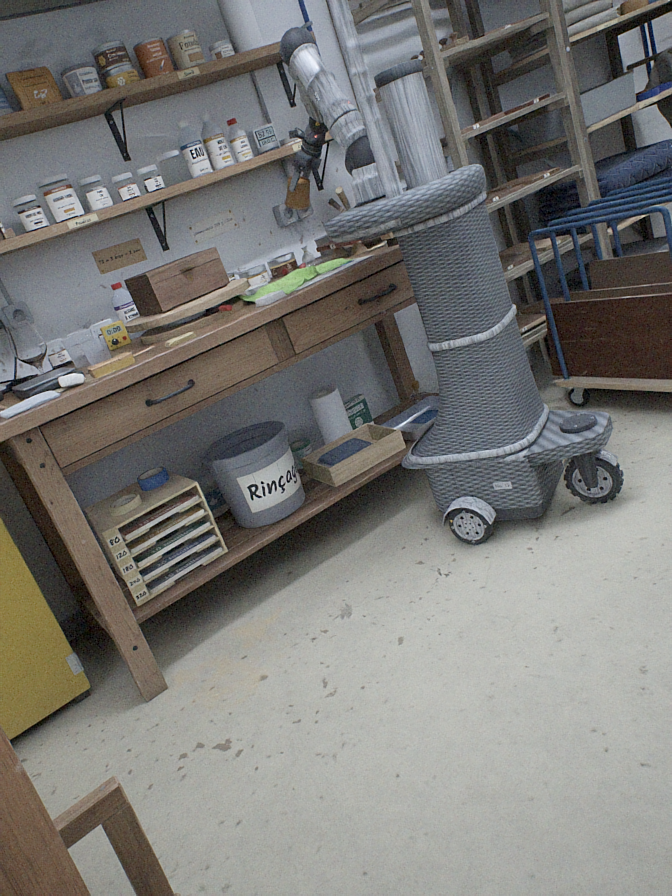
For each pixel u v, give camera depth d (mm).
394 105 1967
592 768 1429
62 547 2495
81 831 1023
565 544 2111
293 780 1656
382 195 2104
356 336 3116
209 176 2539
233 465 2347
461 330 2074
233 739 1849
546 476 2236
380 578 2280
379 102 3066
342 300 2317
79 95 2390
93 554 2006
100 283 2587
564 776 1432
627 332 2659
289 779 1663
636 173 3214
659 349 2575
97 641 2567
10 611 2096
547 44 2868
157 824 1693
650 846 1268
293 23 2853
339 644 2043
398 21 3075
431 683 1776
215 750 1837
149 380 2040
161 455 2747
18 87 2329
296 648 2099
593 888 1238
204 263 2402
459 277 2015
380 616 2096
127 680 2271
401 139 1995
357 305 2346
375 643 1991
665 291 2618
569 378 2900
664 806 1321
